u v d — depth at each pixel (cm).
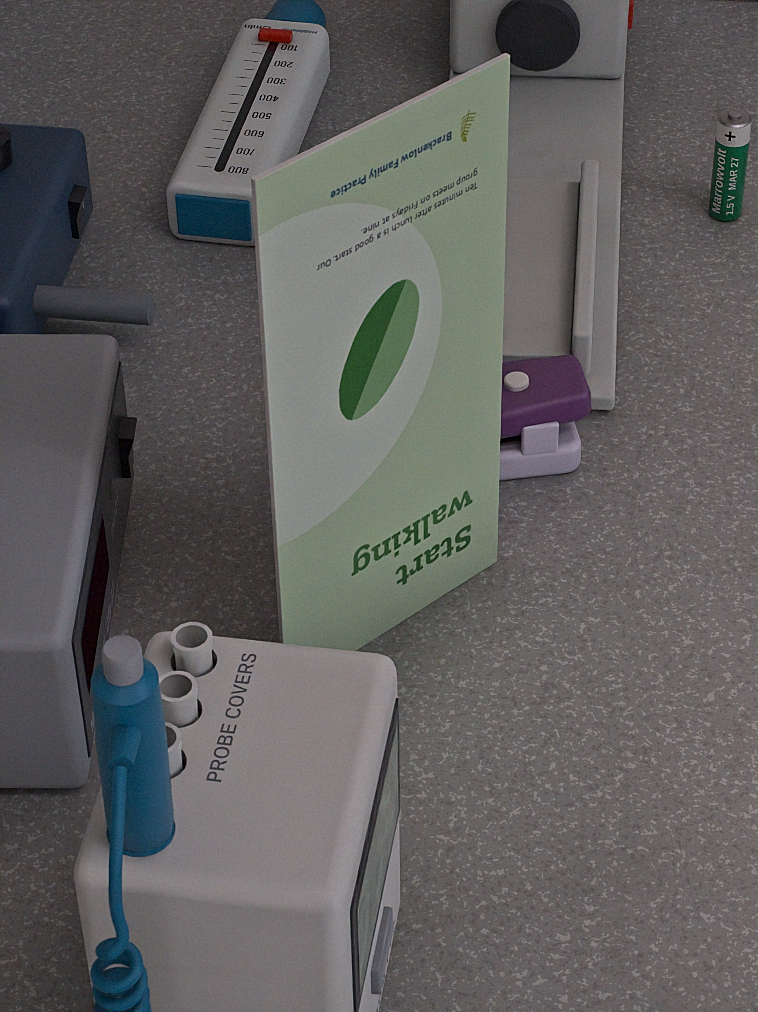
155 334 94.7
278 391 71.0
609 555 84.6
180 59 110.4
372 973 66.0
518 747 77.7
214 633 82.0
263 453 89.1
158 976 62.0
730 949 71.5
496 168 72.7
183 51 110.9
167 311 95.8
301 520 75.2
